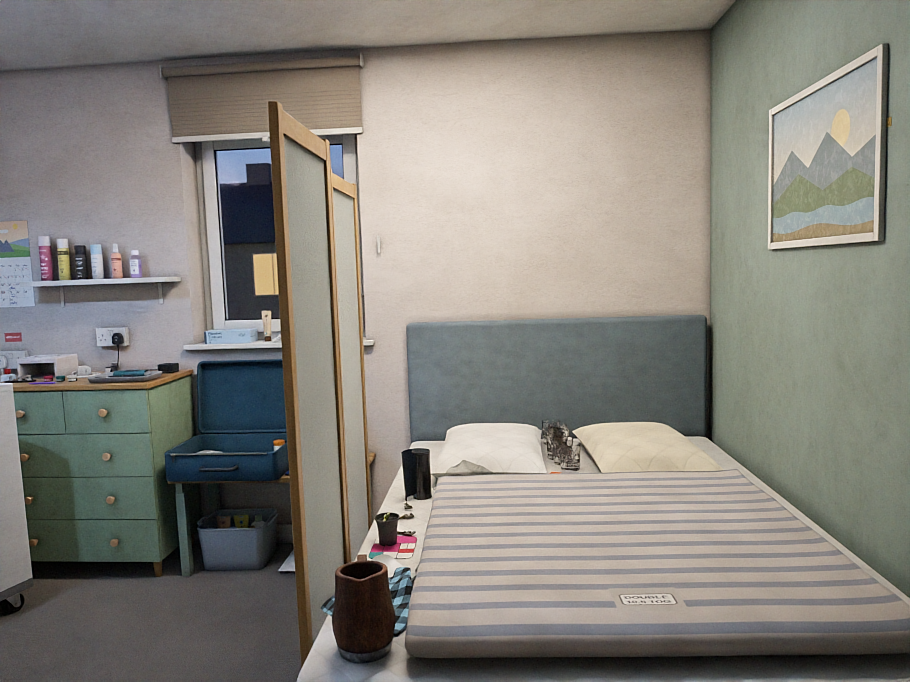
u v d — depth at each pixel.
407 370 3.227
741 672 1.277
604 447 2.540
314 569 1.656
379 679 1.297
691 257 3.083
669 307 3.113
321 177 1.823
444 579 1.512
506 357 3.108
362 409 2.843
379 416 3.259
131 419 2.885
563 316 3.150
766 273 2.438
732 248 2.783
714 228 3.005
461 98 3.079
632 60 3.011
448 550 1.673
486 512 1.927
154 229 3.239
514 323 3.092
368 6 2.606
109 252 3.266
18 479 2.664
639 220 3.082
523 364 3.106
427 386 3.147
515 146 3.085
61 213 3.262
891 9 1.621
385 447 3.273
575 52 3.024
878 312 1.721
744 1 2.565
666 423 3.089
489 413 3.140
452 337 3.115
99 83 3.184
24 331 3.338
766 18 2.366
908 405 1.603
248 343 3.239
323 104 3.105
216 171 3.342
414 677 1.300
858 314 1.818
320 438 1.745
